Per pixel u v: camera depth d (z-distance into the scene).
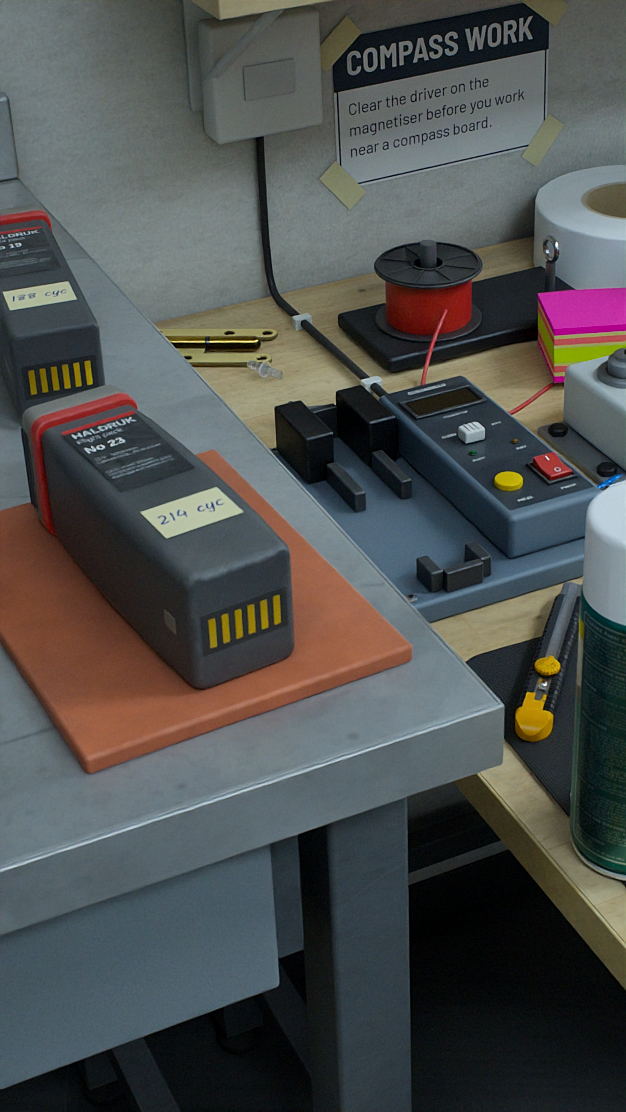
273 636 0.740
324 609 0.782
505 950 1.844
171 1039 1.761
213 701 0.729
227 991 0.791
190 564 0.711
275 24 1.278
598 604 0.770
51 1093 1.710
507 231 1.489
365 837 0.796
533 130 1.450
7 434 0.947
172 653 0.739
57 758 0.717
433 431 1.124
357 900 0.814
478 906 1.888
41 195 1.298
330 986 0.845
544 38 1.412
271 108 1.309
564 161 1.479
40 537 0.842
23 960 0.730
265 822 0.709
